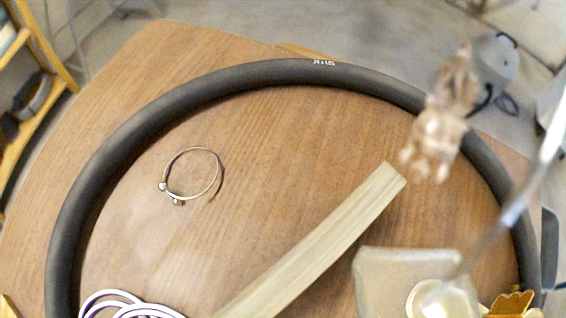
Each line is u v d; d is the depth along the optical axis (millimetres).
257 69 308
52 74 1208
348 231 156
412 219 270
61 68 1017
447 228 267
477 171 305
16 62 911
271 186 277
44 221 227
